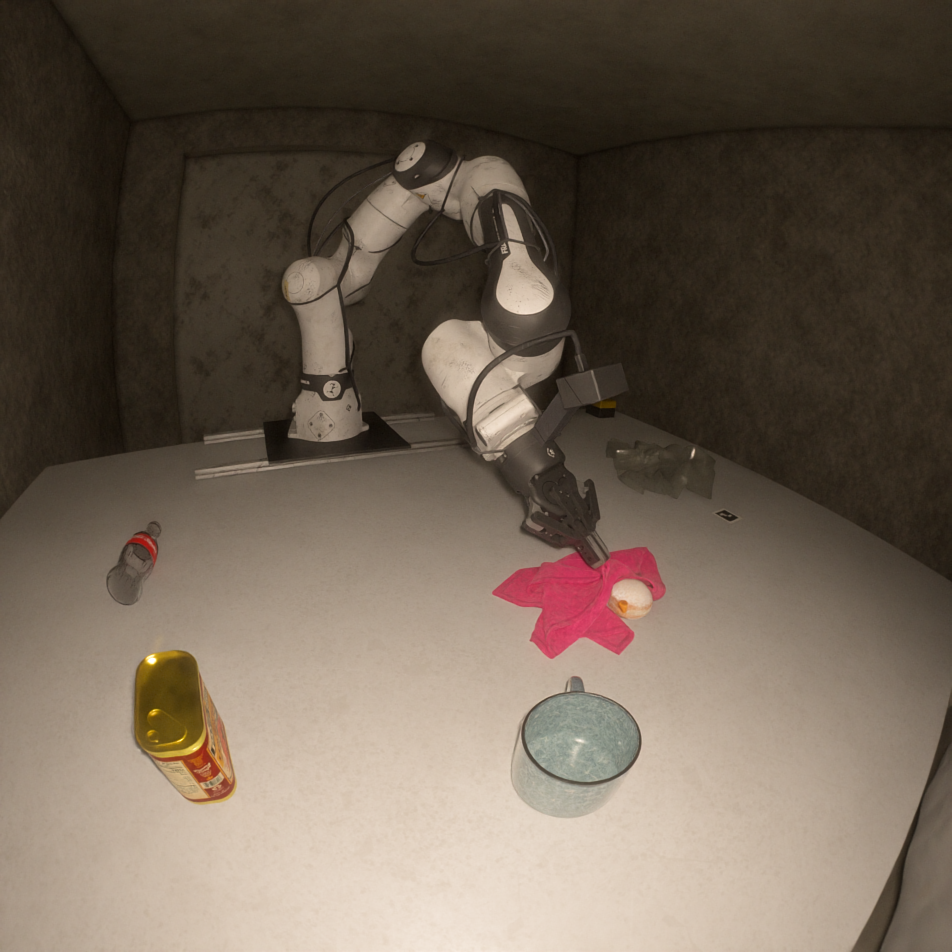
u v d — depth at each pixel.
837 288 1.388
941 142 0.643
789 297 1.642
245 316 2.316
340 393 0.915
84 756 0.221
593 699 0.317
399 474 0.861
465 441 1.020
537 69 1.418
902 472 1.250
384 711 0.362
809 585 0.557
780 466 1.872
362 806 0.267
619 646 0.455
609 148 2.391
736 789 0.269
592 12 0.876
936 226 0.825
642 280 2.486
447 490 0.809
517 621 0.495
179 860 0.177
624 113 1.763
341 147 2.052
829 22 0.489
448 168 0.603
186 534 0.590
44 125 0.593
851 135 0.995
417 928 0.175
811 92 0.893
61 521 0.556
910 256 0.991
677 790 0.281
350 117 1.949
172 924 0.128
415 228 2.569
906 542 1.240
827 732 0.301
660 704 0.376
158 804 0.214
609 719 0.313
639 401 2.707
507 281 0.464
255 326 2.370
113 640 0.363
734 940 0.139
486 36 1.146
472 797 0.286
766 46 0.748
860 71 0.618
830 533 0.724
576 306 3.080
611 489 0.862
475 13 0.969
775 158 1.419
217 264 2.102
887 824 0.177
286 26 0.927
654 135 1.976
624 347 2.742
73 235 1.082
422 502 0.758
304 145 1.931
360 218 0.744
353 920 0.174
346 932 0.164
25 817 0.140
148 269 1.803
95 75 0.754
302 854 0.217
